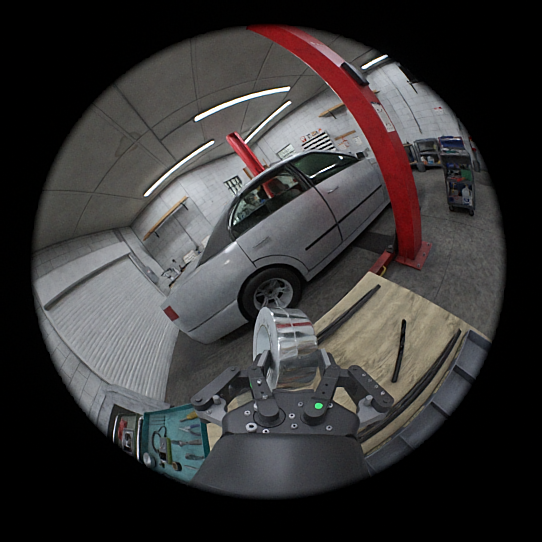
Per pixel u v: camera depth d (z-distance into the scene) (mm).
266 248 1305
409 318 220
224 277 1287
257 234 1284
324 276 1767
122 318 1670
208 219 4213
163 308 1300
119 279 2097
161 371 1688
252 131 3689
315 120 3118
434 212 1079
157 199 3488
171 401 1182
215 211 4367
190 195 3811
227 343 1779
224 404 67
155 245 3884
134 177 1846
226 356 1581
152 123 1024
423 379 96
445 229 826
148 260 3622
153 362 1691
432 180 1418
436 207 1081
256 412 57
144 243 3725
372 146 702
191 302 1282
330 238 1457
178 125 1516
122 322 1621
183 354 2076
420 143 1523
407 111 1062
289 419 50
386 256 1191
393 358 186
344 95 478
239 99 1629
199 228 4219
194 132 2061
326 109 2617
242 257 1287
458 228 651
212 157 3984
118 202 1960
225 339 1870
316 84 1712
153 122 1020
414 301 235
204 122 1924
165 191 3504
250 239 1281
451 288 528
